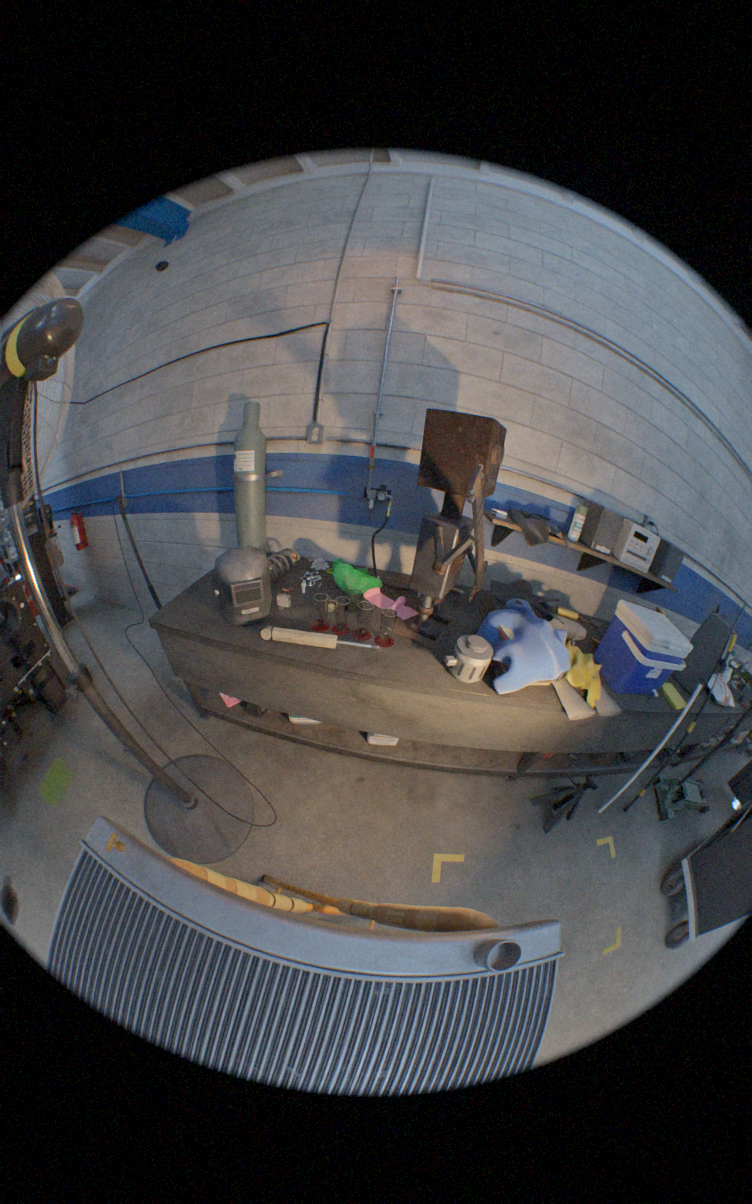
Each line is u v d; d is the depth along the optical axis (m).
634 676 0.871
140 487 1.540
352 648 1.042
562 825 1.104
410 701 1.025
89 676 0.492
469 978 0.103
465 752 1.436
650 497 1.035
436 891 0.866
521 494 1.280
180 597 1.183
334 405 1.171
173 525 1.704
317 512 1.538
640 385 0.657
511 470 1.202
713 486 0.750
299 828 1.096
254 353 0.990
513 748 1.127
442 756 1.409
